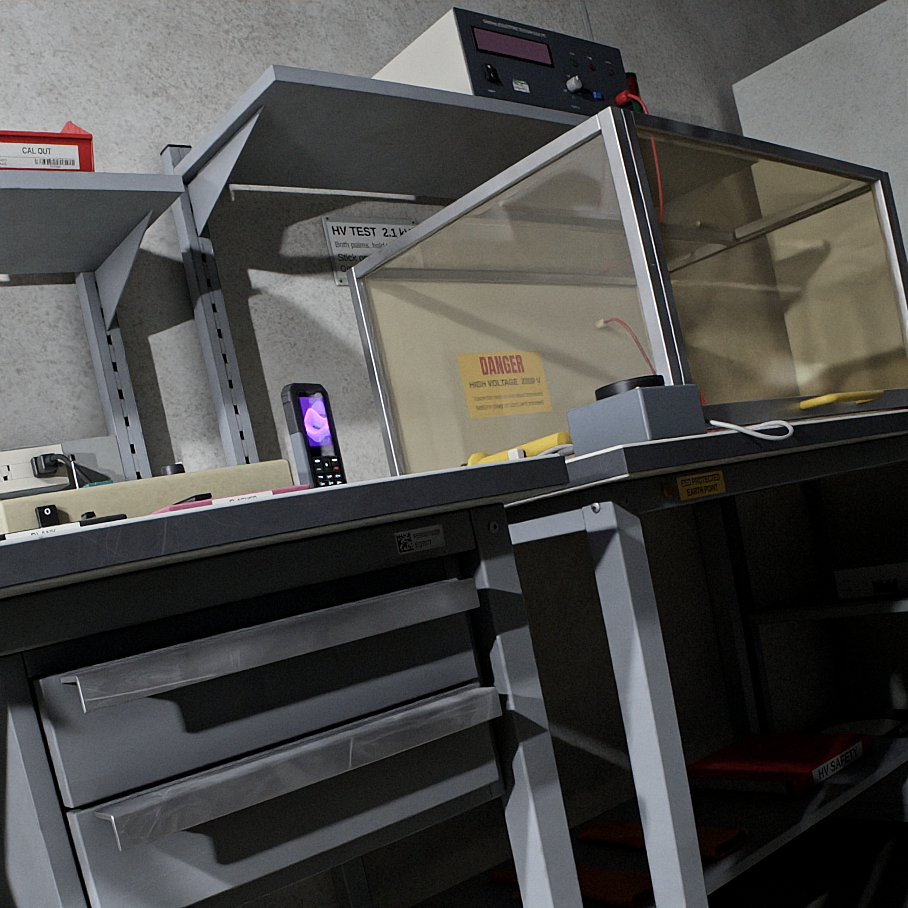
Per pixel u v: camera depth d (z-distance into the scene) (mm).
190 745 675
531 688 857
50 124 1356
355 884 1509
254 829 701
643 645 949
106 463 1344
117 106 1418
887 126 2076
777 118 2275
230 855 689
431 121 1394
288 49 1606
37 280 1341
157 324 1449
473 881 1619
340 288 1649
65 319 1365
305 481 941
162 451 1448
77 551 575
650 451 890
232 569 695
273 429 1561
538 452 1137
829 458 1187
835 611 2006
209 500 690
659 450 898
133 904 645
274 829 711
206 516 625
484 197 1228
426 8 1798
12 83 1323
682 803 975
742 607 2189
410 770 785
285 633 684
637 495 957
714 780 1783
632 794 2028
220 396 1457
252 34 1564
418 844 1696
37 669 633
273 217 1576
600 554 957
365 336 1484
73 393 1369
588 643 1967
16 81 1326
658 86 2226
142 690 621
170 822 628
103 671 607
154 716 661
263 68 1574
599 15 2112
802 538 2471
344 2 1681
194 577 677
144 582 655
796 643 2429
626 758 2021
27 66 1336
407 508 721
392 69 1512
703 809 1714
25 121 1334
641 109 1843
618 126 1053
